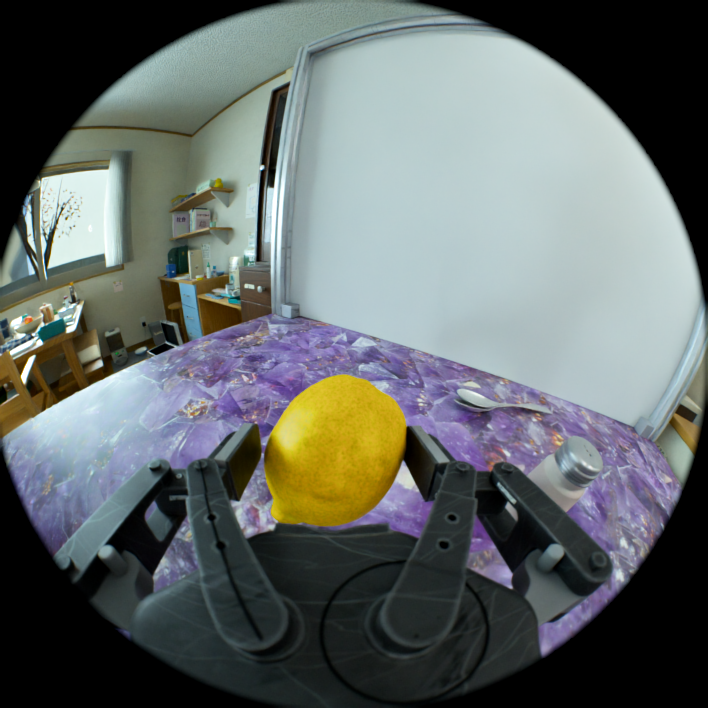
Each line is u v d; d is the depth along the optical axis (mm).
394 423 97
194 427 210
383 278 449
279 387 304
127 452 150
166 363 316
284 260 541
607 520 92
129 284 1426
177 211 1529
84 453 119
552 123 137
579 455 83
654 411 173
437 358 443
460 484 58
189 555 93
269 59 497
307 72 263
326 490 79
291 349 415
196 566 87
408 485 183
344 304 522
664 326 136
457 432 251
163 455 165
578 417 271
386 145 319
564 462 91
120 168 792
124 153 737
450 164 285
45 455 80
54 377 824
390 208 379
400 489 179
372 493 84
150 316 1751
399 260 417
